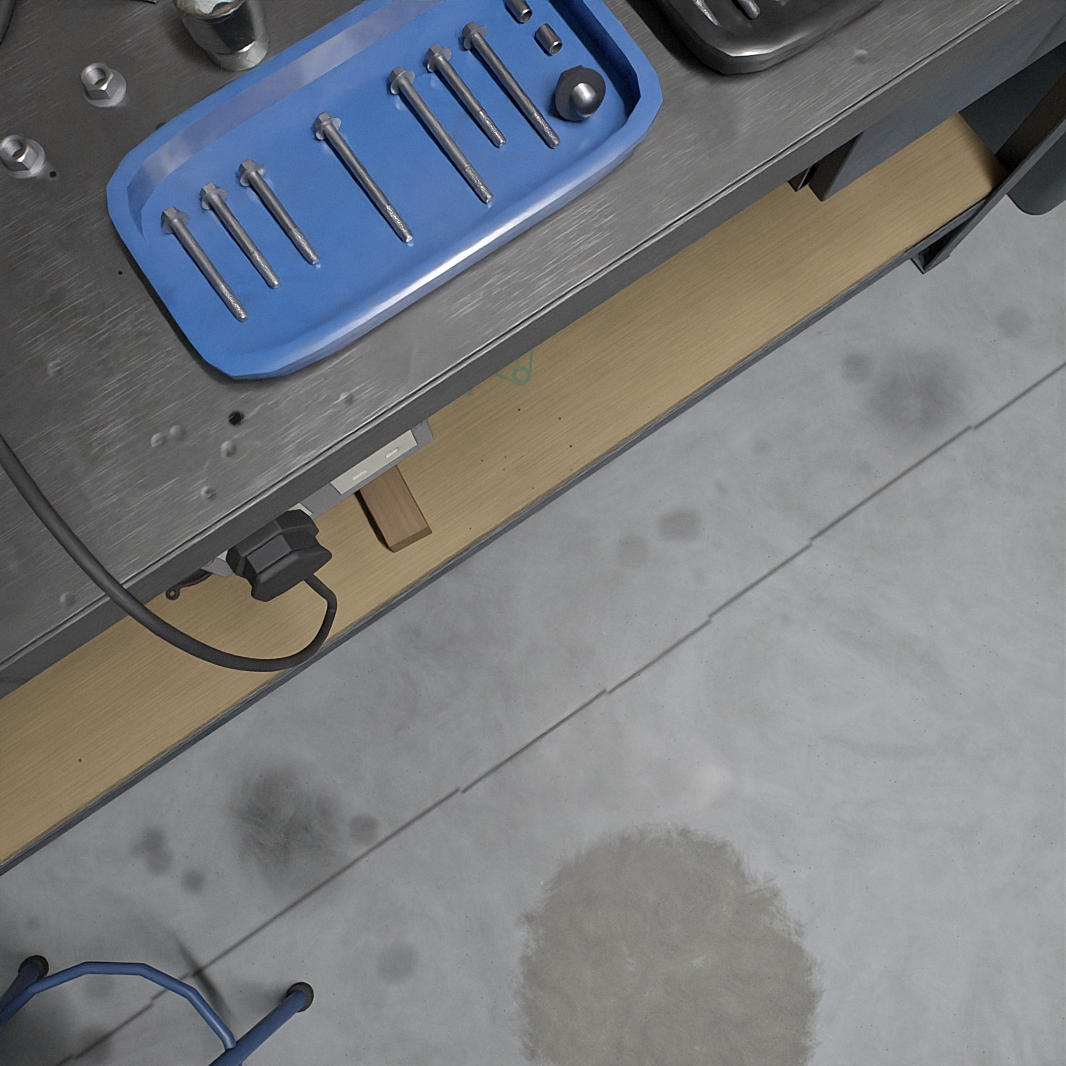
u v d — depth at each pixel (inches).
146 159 16.59
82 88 17.85
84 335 17.04
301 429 16.73
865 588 51.76
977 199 46.46
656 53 17.98
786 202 46.33
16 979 46.29
